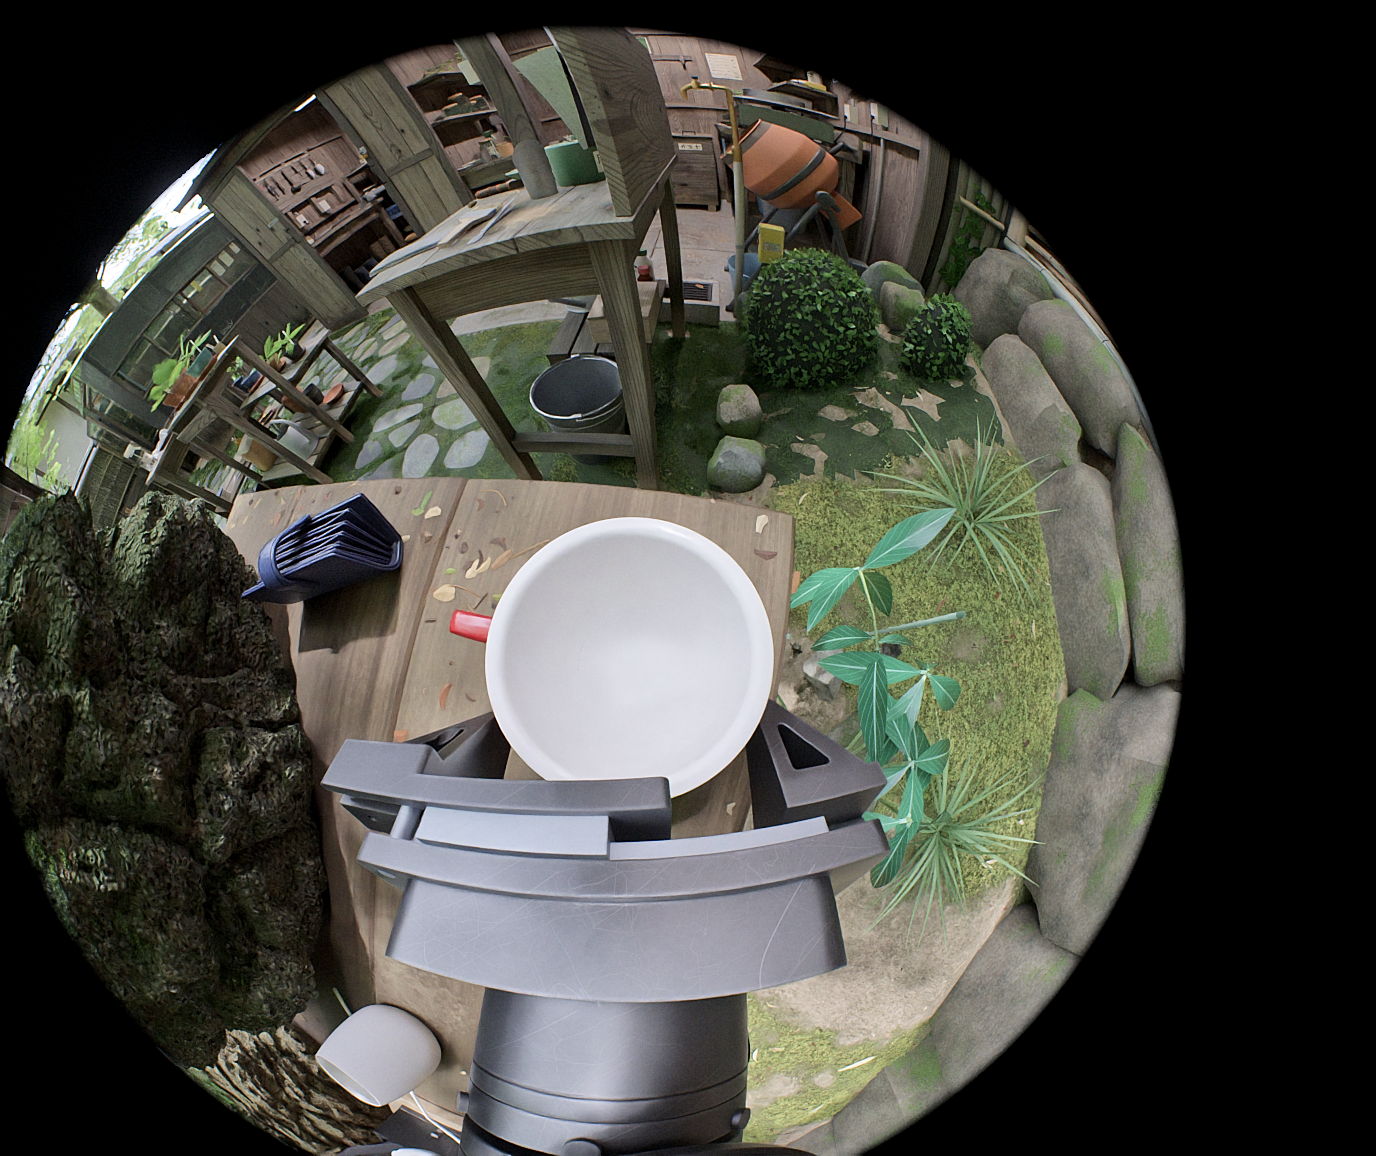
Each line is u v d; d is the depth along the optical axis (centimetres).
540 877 5.1
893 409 56.5
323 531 17.9
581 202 26.4
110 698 6.2
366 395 139.6
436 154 56.4
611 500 18.8
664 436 95.2
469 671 18.7
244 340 164.7
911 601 51.2
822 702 59.8
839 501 65.7
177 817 8.2
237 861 11.6
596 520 18.7
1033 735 25.9
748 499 83.2
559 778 10.6
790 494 75.4
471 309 42.3
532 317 123.7
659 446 95.0
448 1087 11.7
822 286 46.6
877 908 37.3
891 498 56.6
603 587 14.9
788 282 50.9
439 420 118.9
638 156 17.7
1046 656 26.5
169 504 12.9
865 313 46.4
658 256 120.3
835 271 43.0
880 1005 24.3
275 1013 7.2
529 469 92.1
